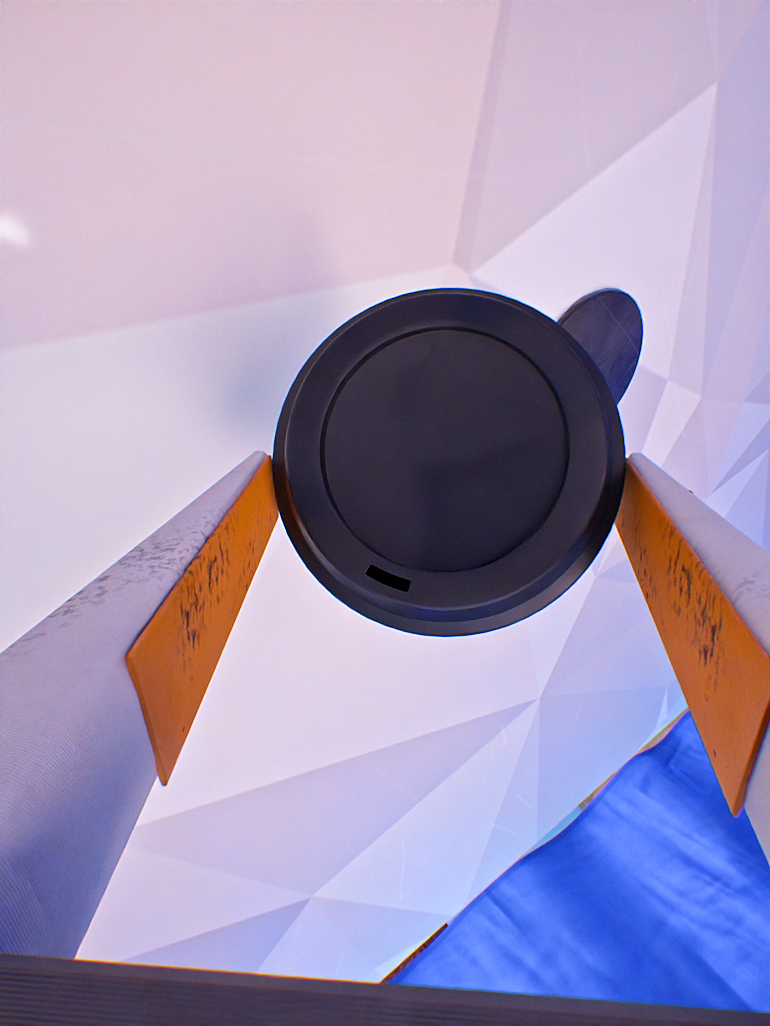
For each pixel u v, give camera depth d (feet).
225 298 0.805
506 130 0.920
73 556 0.859
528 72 0.894
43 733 0.250
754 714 0.288
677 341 1.446
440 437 0.485
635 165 1.101
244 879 1.514
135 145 0.671
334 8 0.715
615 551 1.789
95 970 0.164
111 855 0.285
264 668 1.188
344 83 0.760
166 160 0.694
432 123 0.849
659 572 0.416
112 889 1.250
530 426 0.475
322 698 1.338
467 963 2.493
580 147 1.013
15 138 0.613
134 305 0.748
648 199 1.162
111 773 0.283
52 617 0.318
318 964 2.018
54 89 0.611
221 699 1.163
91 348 0.744
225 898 1.507
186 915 1.446
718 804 2.808
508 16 0.837
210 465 0.911
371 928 2.126
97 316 0.731
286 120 0.744
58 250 0.677
